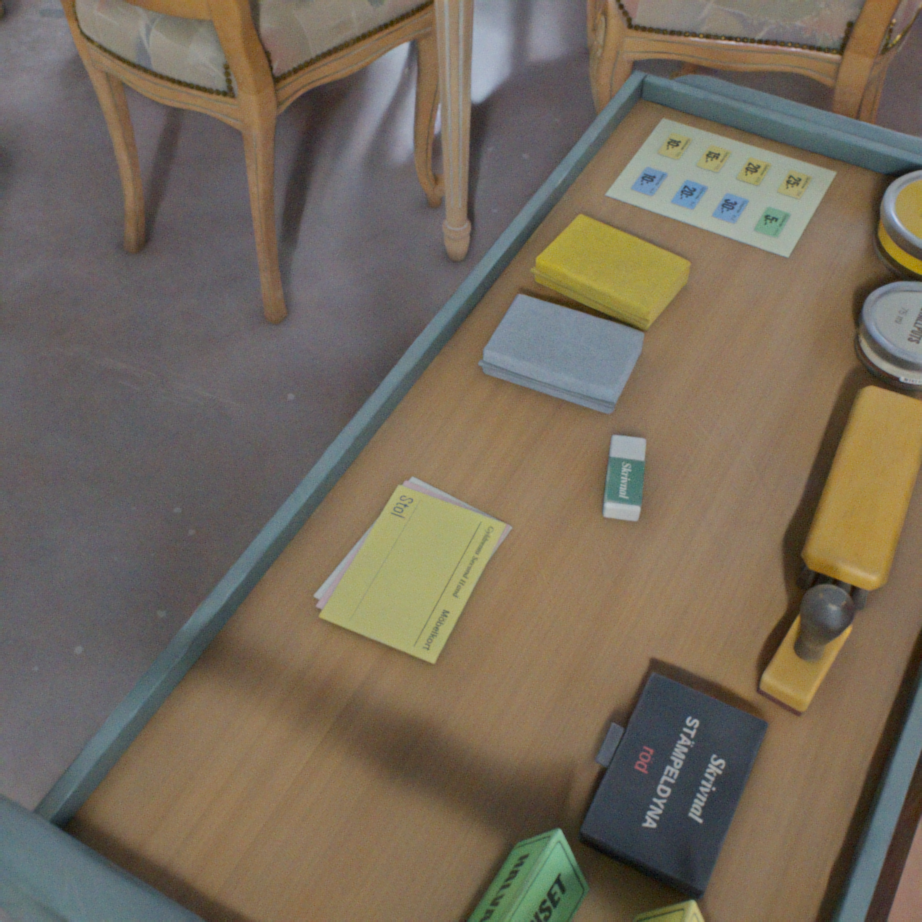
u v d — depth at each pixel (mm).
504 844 578
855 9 1672
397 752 609
